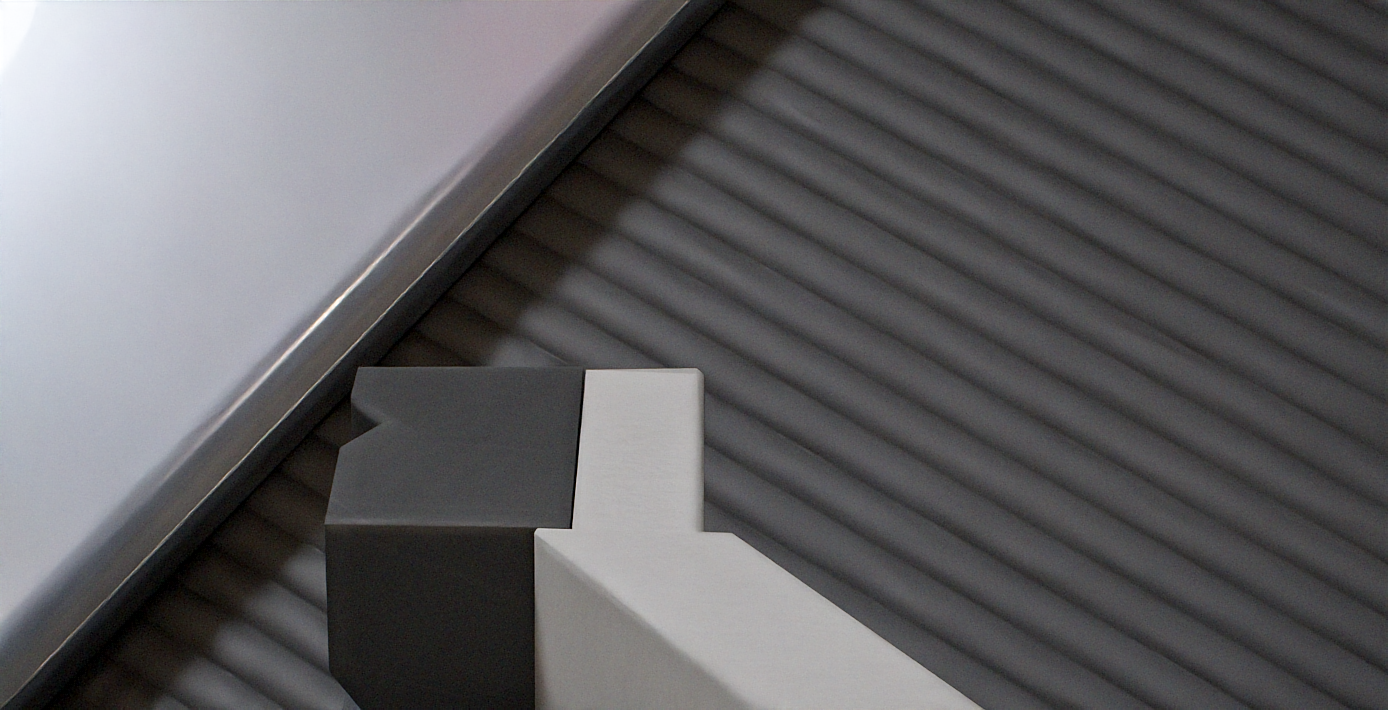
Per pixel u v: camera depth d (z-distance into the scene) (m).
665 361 0.250
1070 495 0.243
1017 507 0.242
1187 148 0.256
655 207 0.256
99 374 0.241
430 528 0.125
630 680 0.120
